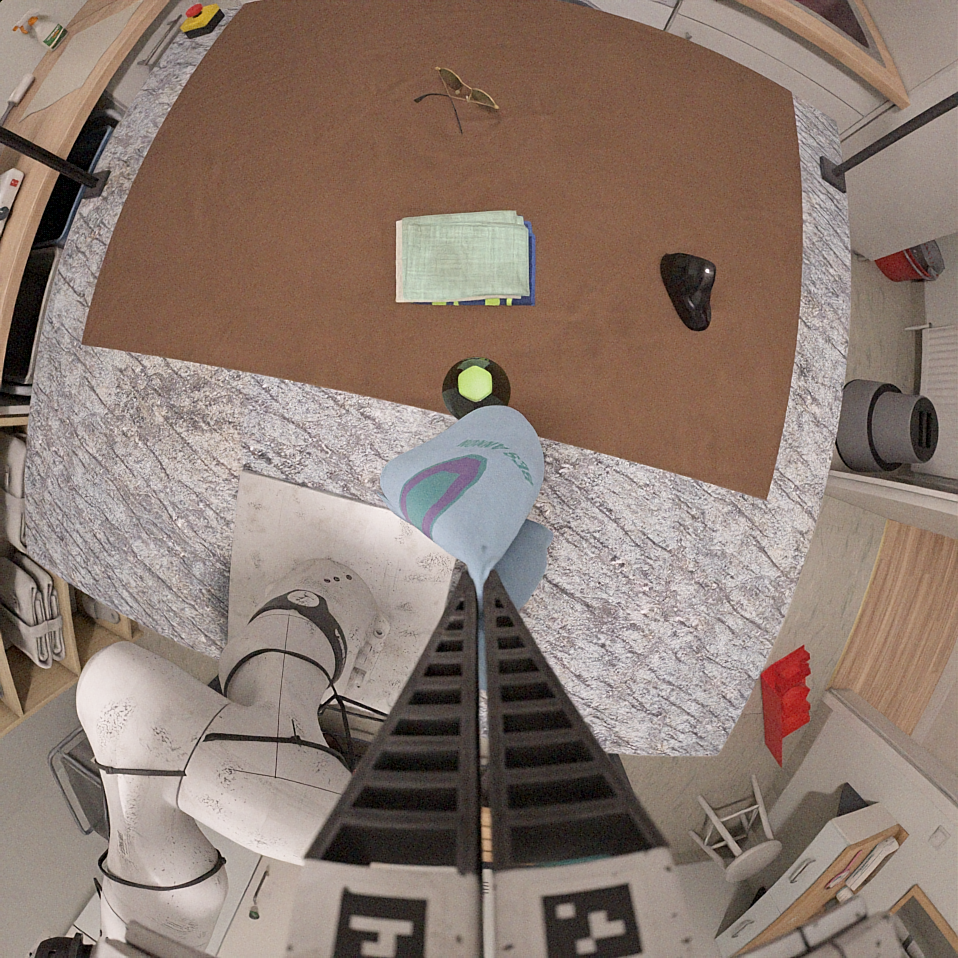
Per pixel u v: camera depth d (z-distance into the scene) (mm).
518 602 158
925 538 1455
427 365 566
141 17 368
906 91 378
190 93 490
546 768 66
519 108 512
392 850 60
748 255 539
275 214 535
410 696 85
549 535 273
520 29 484
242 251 542
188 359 563
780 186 519
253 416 575
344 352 564
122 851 171
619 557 598
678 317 555
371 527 579
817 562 1462
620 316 556
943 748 1300
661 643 616
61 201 768
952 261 976
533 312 557
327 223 539
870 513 1437
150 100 486
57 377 563
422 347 563
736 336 557
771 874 1257
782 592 607
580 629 612
